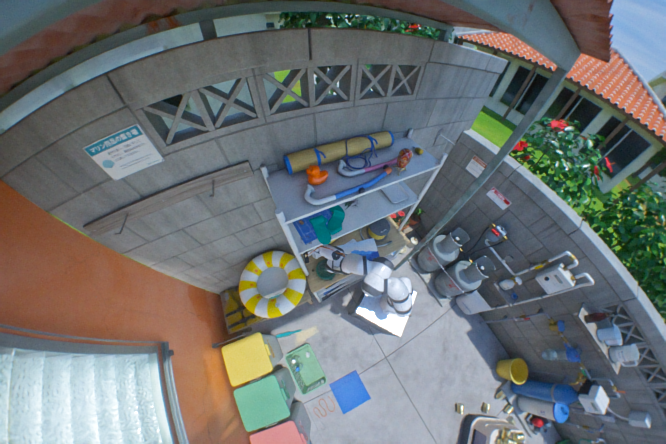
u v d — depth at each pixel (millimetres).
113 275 577
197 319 1066
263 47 416
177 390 601
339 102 692
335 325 1706
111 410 290
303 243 934
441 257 1657
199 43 334
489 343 1532
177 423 469
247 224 997
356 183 770
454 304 1825
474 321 1693
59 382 196
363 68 623
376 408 1240
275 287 1226
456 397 1246
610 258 593
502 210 1237
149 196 561
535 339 1127
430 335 1635
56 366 215
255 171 758
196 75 387
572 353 749
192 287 1183
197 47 338
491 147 1182
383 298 1253
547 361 1011
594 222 980
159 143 472
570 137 855
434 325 1695
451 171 1582
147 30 270
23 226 243
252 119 587
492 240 1318
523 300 1213
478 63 782
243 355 1108
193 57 351
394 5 456
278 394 971
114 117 341
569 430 694
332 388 1347
